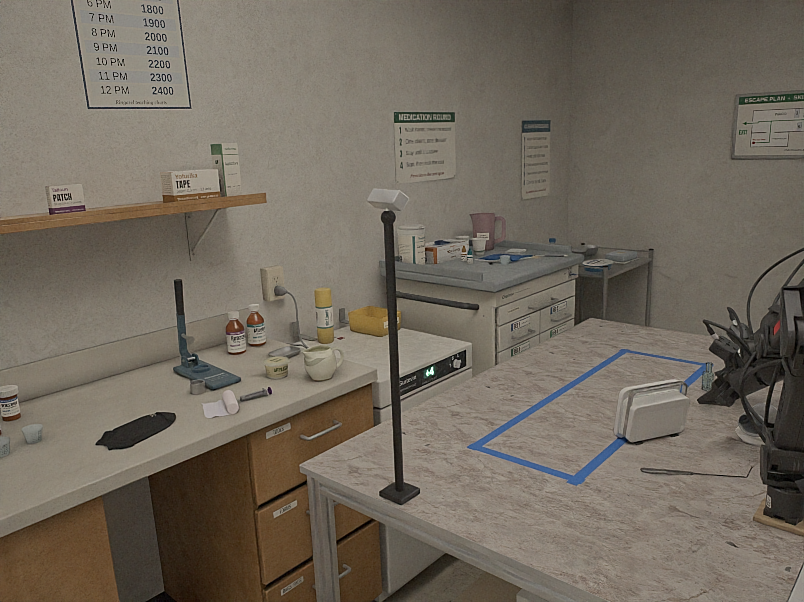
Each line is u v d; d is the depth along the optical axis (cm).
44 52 173.9
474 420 165.9
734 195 335.1
